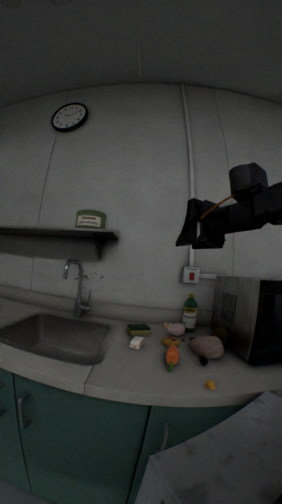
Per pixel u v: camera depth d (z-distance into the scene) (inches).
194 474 5.08
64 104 46.50
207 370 16.82
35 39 28.31
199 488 4.20
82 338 32.99
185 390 13.54
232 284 24.54
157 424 13.34
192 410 13.02
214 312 29.79
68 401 14.93
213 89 39.64
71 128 43.52
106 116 43.46
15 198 44.90
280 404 8.80
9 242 43.70
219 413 12.49
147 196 39.30
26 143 46.76
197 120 39.37
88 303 35.90
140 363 18.94
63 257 40.82
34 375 14.96
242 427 7.73
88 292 39.10
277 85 30.58
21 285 41.87
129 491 12.83
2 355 16.24
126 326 32.52
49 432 14.77
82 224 32.98
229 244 35.41
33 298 40.26
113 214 40.05
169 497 4.27
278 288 16.16
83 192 41.77
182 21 22.49
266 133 35.94
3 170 46.99
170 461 6.16
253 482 3.65
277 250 33.24
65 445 14.31
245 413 9.01
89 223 32.81
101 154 42.21
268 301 16.24
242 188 10.31
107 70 39.98
